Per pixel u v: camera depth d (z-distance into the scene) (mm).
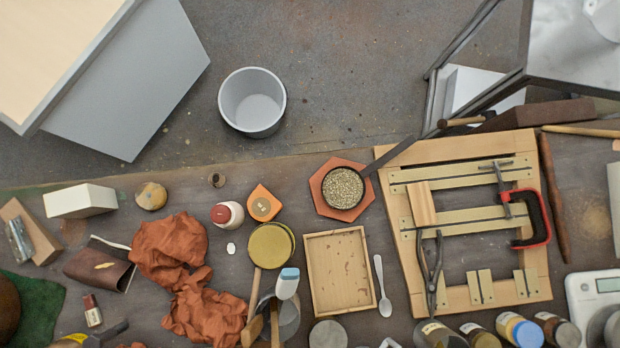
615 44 878
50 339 732
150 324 745
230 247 761
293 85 1734
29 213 759
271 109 1712
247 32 1760
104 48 981
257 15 1773
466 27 1302
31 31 952
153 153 1676
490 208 769
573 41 876
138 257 686
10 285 726
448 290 748
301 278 764
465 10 1806
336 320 721
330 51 1760
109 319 744
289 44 1759
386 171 775
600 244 791
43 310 737
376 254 775
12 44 946
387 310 759
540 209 761
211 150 1685
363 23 1783
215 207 669
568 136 820
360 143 1708
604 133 804
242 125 1698
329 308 754
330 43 1765
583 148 817
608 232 794
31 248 726
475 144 788
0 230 759
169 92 1447
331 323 697
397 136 1717
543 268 759
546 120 825
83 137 1160
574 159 813
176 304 737
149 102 1366
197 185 783
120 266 729
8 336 712
